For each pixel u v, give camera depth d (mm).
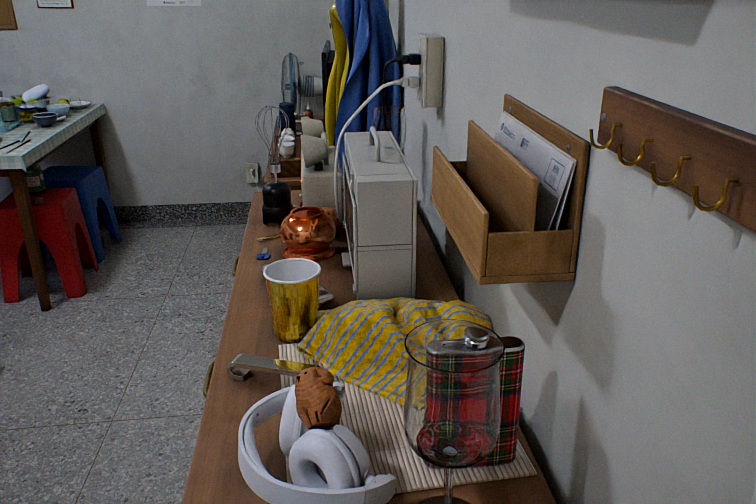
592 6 546
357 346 814
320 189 1255
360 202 902
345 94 1683
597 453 574
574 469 628
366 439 695
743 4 361
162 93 3904
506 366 614
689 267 420
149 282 3338
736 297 376
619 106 476
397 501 619
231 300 998
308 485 599
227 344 880
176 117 3963
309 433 600
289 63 3561
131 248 3751
